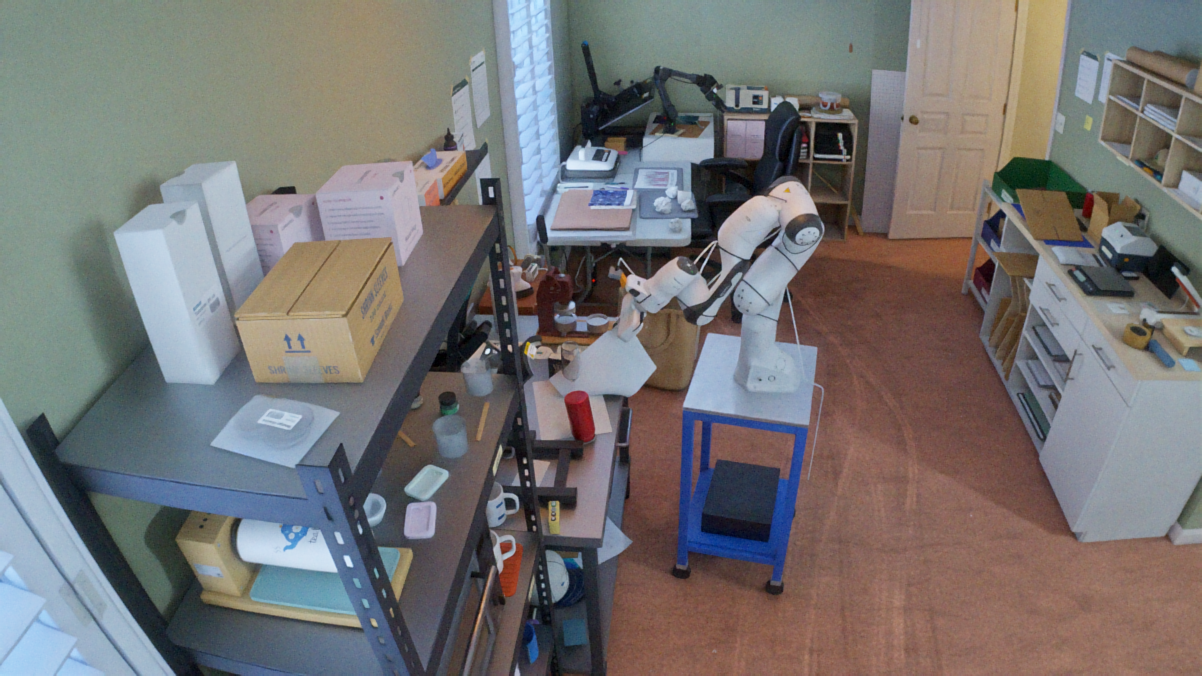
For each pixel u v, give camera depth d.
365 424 0.816
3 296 0.715
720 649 2.490
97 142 0.866
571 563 2.586
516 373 1.503
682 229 3.687
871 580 2.694
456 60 2.517
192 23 1.050
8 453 0.667
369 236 1.120
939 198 5.025
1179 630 2.249
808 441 3.412
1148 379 2.233
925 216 5.100
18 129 0.715
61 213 0.809
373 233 1.117
